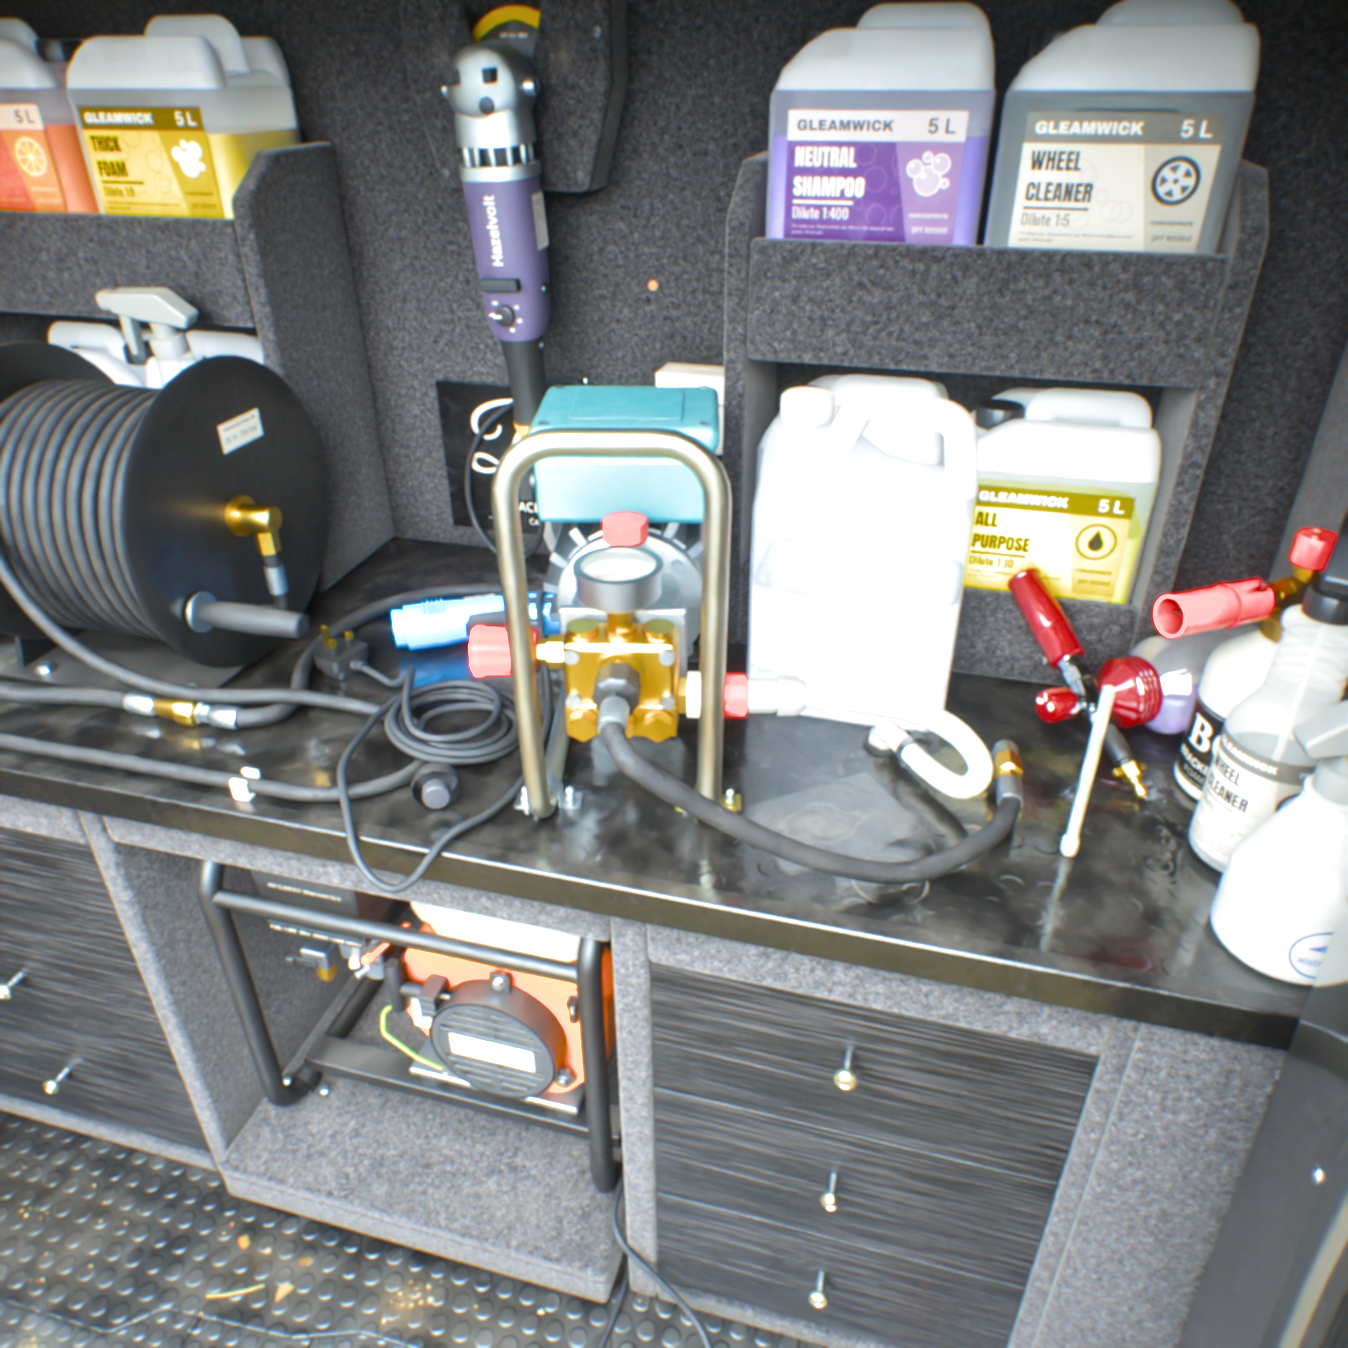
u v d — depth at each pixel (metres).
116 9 1.114
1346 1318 0.450
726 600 0.736
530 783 0.808
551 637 0.789
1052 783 0.898
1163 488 0.949
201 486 0.940
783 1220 0.982
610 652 0.769
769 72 0.978
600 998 0.951
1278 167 0.909
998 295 0.867
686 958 0.829
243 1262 1.150
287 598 1.035
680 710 0.802
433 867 0.833
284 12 1.069
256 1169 1.171
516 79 0.932
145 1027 1.121
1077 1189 0.842
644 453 0.684
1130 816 0.859
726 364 0.960
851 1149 0.901
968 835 0.839
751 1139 0.932
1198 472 0.895
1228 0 0.861
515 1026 1.081
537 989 1.081
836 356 0.928
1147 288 0.834
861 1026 0.820
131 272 1.080
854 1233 0.962
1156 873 0.799
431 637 1.087
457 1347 1.073
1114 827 0.847
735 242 0.902
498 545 0.718
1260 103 0.890
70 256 1.090
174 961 1.071
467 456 1.272
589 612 0.796
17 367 0.988
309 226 1.103
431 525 1.343
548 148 1.006
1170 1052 0.730
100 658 0.948
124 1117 1.242
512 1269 1.115
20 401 0.953
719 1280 1.067
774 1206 0.975
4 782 0.931
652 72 1.005
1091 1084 0.790
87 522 0.904
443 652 1.101
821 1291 0.989
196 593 0.953
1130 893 0.781
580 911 0.834
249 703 0.975
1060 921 0.756
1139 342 0.856
